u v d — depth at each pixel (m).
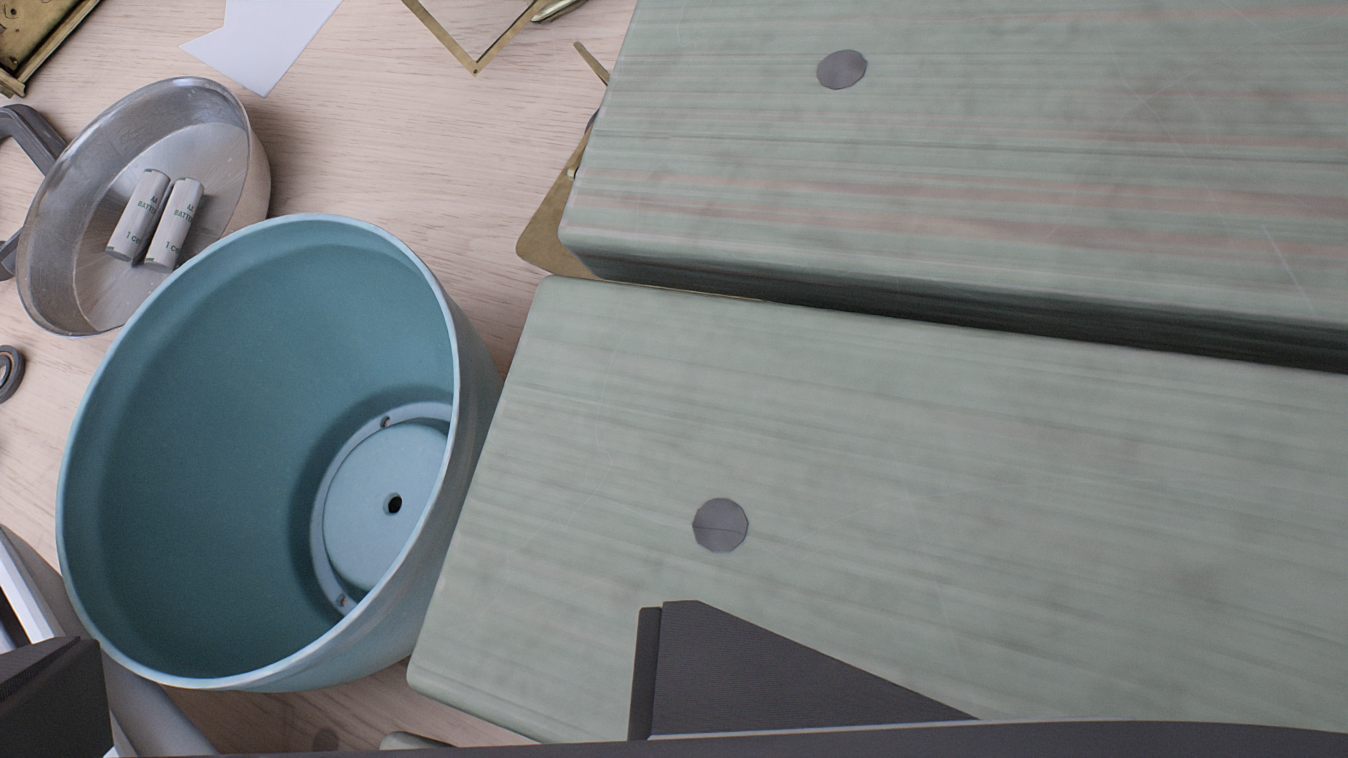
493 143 0.545
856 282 0.192
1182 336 0.169
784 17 0.220
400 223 0.551
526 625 0.188
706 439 0.187
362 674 0.376
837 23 0.213
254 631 0.434
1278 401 0.150
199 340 0.468
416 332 0.465
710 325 0.197
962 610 0.157
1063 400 0.163
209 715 0.473
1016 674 0.150
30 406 0.625
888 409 0.175
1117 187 0.173
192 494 0.467
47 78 0.782
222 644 0.420
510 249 0.509
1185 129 0.172
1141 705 0.142
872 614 0.162
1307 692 0.136
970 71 0.195
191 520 0.462
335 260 0.449
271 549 0.471
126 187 0.656
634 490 0.189
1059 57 0.188
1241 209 0.163
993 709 0.149
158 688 0.383
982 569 0.158
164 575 0.438
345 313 0.473
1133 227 0.169
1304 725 0.135
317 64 0.641
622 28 0.538
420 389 0.481
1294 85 0.167
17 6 0.765
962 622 0.156
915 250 0.185
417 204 0.551
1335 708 0.134
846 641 0.162
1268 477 0.146
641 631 0.094
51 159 0.694
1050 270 0.172
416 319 0.459
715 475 0.184
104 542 0.426
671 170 0.216
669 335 0.200
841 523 0.170
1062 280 0.171
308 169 0.603
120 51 0.752
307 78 0.640
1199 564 0.146
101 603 0.401
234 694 0.472
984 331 0.174
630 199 0.217
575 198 0.224
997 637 0.153
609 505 0.190
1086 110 0.181
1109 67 0.183
